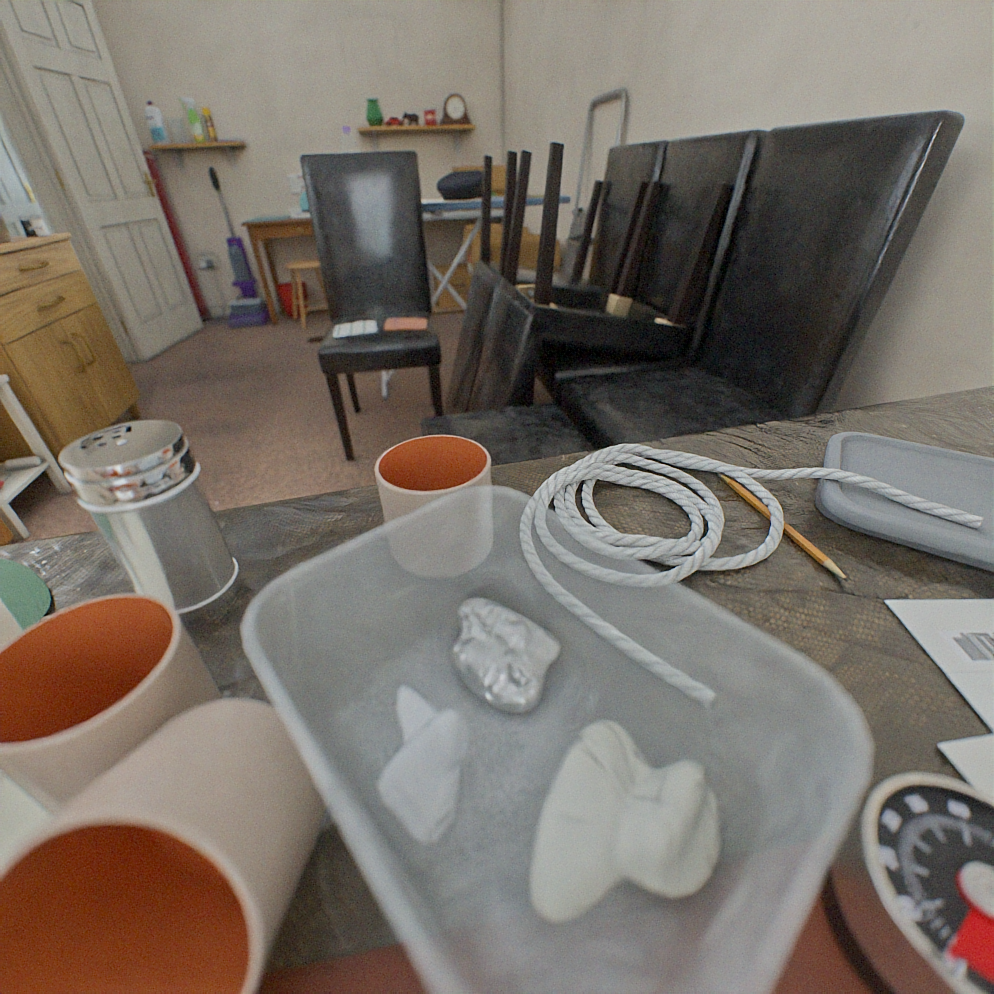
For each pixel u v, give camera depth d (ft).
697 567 1.083
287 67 10.874
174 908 0.585
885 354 3.437
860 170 2.957
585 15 7.146
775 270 3.654
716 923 0.594
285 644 0.982
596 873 0.562
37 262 5.749
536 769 0.764
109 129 9.308
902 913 0.482
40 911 0.469
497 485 1.443
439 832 0.693
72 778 0.588
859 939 0.528
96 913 0.523
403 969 0.567
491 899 0.625
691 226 4.616
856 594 1.052
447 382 8.721
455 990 0.550
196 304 12.726
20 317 5.377
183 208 11.948
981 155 2.682
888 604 1.018
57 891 0.492
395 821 0.706
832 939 0.576
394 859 0.666
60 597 1.105
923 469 1.339
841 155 3.071
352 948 0.586
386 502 1.028
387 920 0.609
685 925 0.594
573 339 4.491
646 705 0.850
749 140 3.855
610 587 1.093
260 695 0.885
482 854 0.668
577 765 0.653
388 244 6.299
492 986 0.553
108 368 6.947
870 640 0.949
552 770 0.762
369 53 11.034
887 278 3.000
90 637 0.764
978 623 0.966
